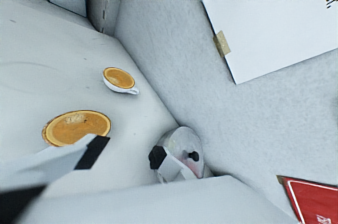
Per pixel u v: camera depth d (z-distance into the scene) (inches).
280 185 9.79
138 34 8.92
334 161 6.27
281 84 5.59
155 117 10.32
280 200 11.01
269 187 10.80
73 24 7.21
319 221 9.46
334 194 7.27
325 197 7.78
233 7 4.85
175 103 11.47
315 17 3.86
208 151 13.30
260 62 5.44
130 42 9.97
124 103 8.02
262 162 9.41
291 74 5.16
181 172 2.14
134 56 10.79
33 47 5.05
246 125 8.17
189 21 6.28
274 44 4.81
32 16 5.51
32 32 5.25
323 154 6.38
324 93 4.92
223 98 7.94
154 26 7.70
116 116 7.07
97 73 7.20
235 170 12.41
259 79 6.00
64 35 6.44
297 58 4.66
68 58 6.10
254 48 5.26
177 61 8.31
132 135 7.48
